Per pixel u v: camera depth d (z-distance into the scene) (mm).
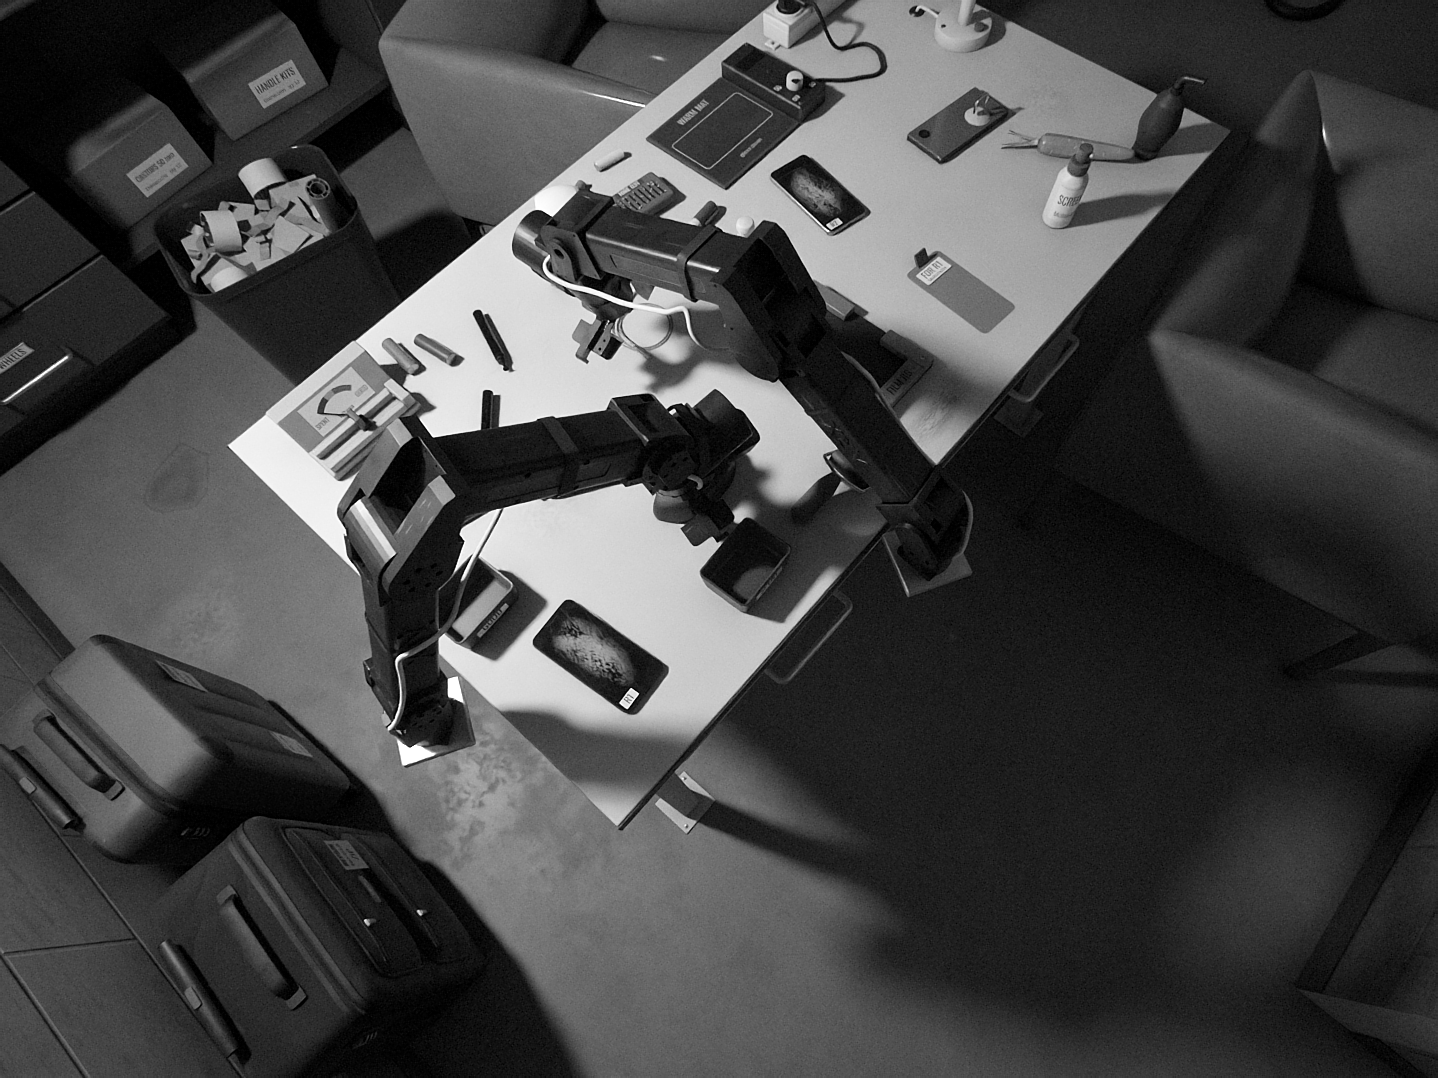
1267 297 1343
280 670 1825
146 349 2133
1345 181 1418
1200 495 1421
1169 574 1841
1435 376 1442
